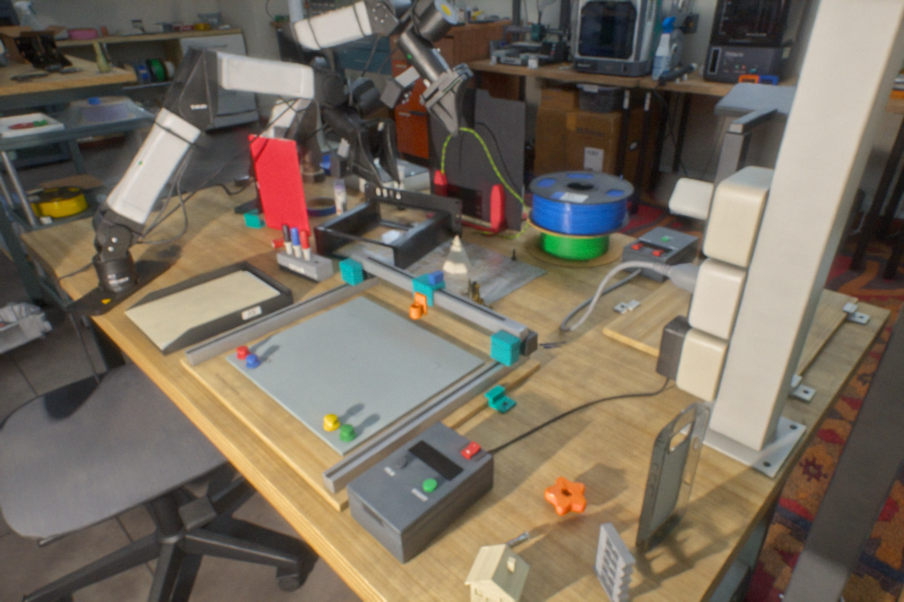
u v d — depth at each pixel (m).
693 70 2.967
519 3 3.706
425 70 1.117
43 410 1.205
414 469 0.614
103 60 2.464
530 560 0.571
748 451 0.687
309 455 0.686
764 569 1.384
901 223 2.955
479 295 0.971
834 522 1.074
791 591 1.196
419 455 0.630
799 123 0.531
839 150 0.517
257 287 1.051
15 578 1.424
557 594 0.540
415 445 0.644
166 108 1.035
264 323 0.911
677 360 0.725
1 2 4.021
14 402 2.008
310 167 1.595
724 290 0.626
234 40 5.148
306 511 0.630
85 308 1.009
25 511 0.999
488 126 1.218
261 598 1.354
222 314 0.970
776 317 0.610
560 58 3.602
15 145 1.999
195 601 1.354
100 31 4.774
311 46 1.201
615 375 0.826
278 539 1.492
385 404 0.753
